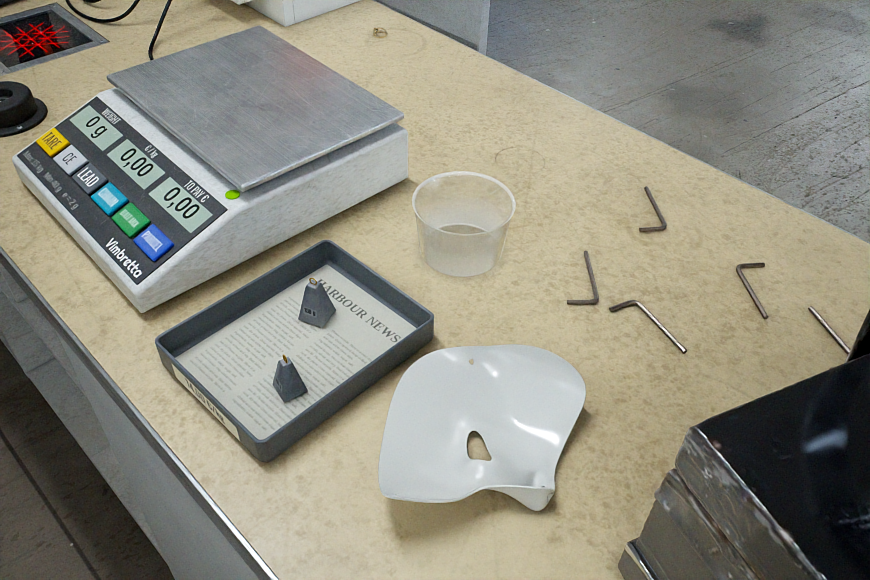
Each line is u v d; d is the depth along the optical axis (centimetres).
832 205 236.9
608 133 92.9
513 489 53.9
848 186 244.6
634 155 89.5
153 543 138.4
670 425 61.3
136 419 61.3
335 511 54.9
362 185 78.6
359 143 76.8
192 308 69.3
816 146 261.3
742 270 75.2
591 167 87.5
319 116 76.9
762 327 69.6
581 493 56.5
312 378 63.3
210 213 68.7
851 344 68.4
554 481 57.2
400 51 106.9
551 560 52.7
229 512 54.6
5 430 167.9
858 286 74.0
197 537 71.8
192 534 73.5
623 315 70.2
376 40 109.1
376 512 54.9
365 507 55.2
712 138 263.2
